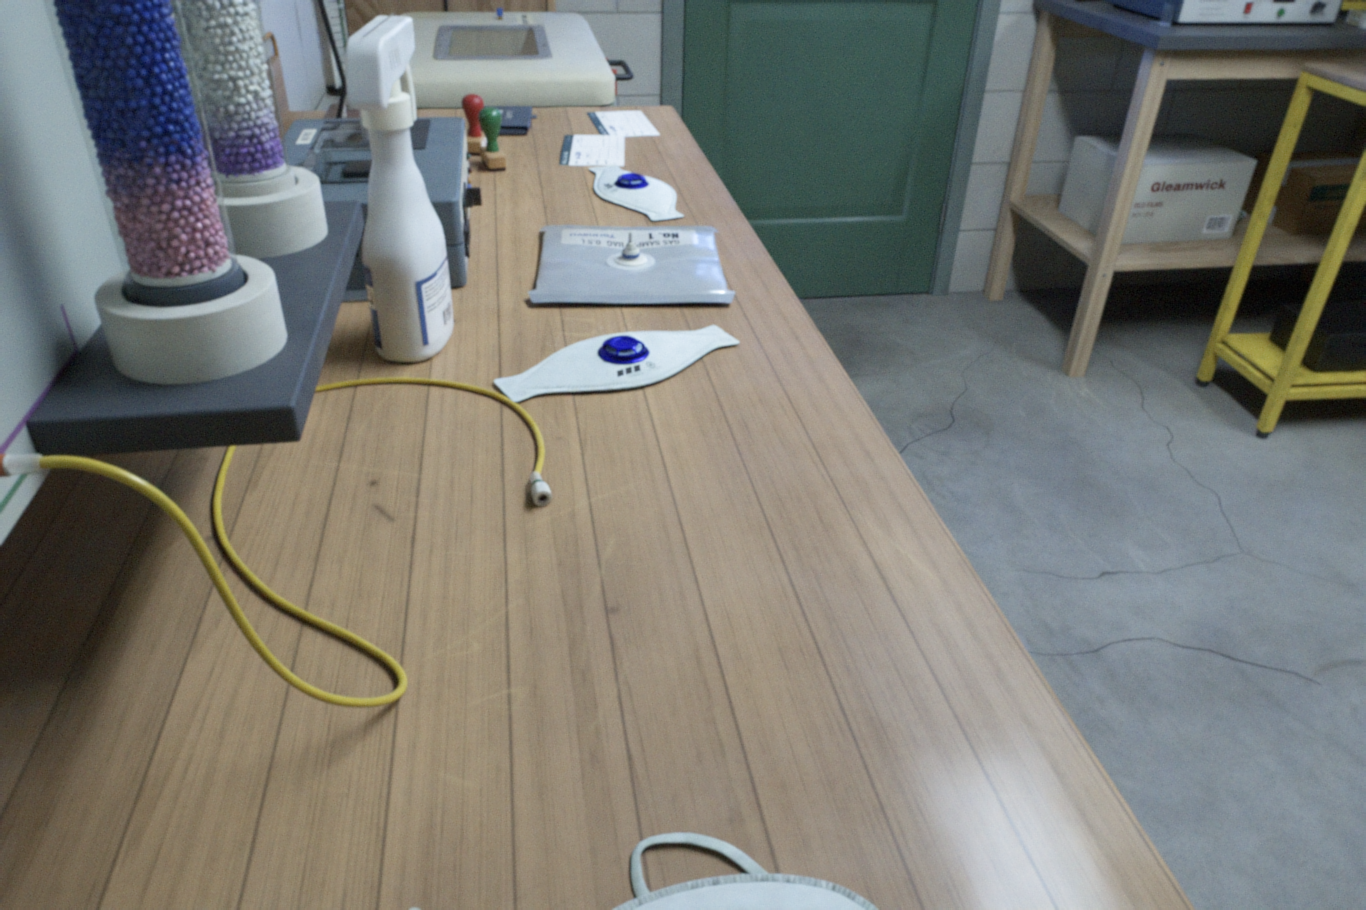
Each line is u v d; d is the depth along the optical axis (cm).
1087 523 207.9
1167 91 285.6
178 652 47.1
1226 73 225.8
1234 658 174.6
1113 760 154.6
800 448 64.1
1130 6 240.2
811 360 74.7
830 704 45.4
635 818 39.9
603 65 150.3
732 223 100.0
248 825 39.2
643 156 119.3
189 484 58.8
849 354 271.9
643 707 44.9
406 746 42.7
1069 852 39.1
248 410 39.6
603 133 127.2
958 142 282.4
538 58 152.4
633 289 83.1
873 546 55.5
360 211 60.8
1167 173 251.0
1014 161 284.4
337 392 68.7
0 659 46.4
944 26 265.3
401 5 198.1
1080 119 285.7
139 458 61.0
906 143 281.9
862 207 289.9
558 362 71.9
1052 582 191.1
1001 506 212.3
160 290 40.2
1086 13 241.3
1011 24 267.8
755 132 272.5
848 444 64.6
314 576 52.0
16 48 39.6
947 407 248.2
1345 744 158.6
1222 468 227.5
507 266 88.8
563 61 152.0
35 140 40.7
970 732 44.2
